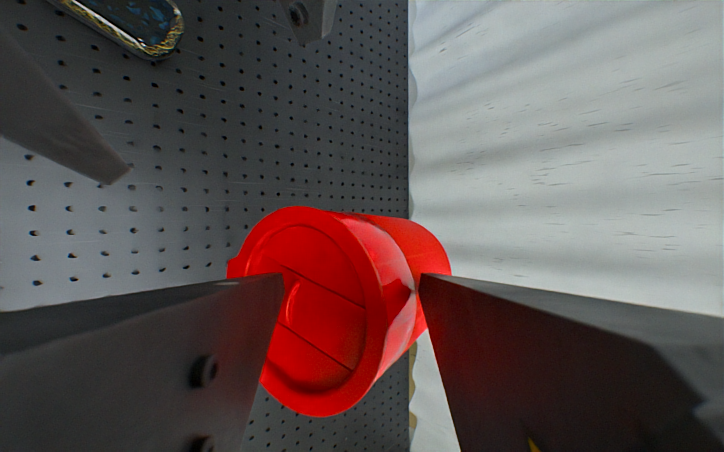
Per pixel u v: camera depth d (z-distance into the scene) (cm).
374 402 58.6
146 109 32.7
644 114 35.4
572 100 41.2
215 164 37.6
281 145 43.6
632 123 36.0
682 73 33.0
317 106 47.6
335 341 10.7
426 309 10.6
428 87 62.4
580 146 39.5
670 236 34.5
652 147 34.1
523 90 45.2
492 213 50.3
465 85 53.4
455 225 56.3
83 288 29.6
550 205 43.5
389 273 10.3
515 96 46.2
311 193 47.3
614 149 36.7
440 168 58.1
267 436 43.5
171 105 34.2
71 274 29.0
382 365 9.8
